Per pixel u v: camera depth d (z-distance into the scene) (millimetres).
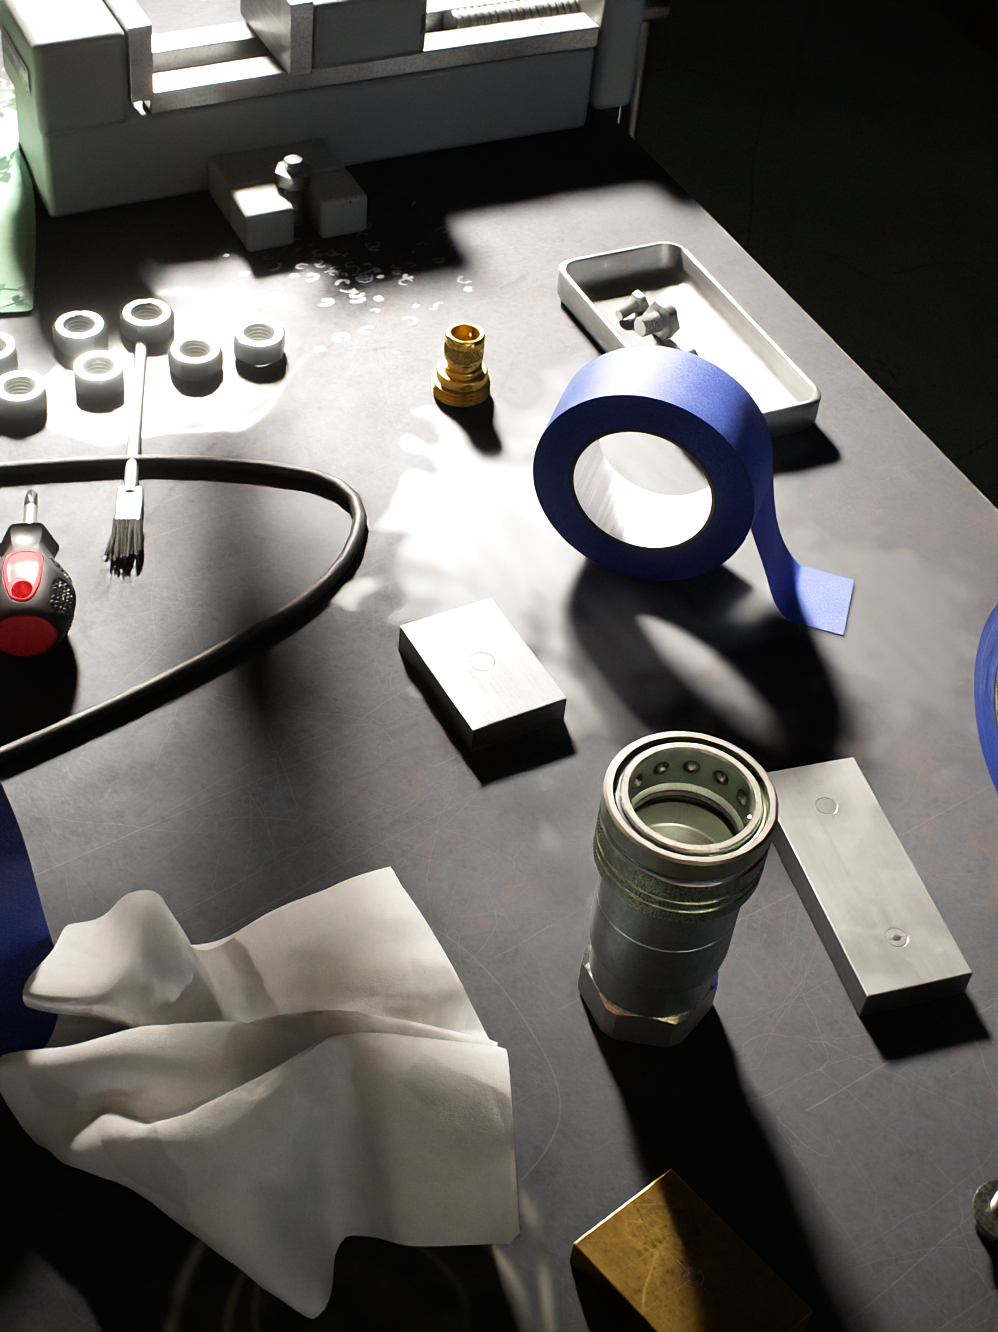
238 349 840
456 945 622
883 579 771
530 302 898
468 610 722
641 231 953
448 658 702
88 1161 527
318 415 822
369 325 874
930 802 685
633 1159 569
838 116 2957
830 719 712
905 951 619
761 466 722
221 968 605
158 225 923
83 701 688
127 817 650
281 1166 517
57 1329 514
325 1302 512
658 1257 533
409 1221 512
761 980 621
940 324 2544
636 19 984
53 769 663
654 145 2836
